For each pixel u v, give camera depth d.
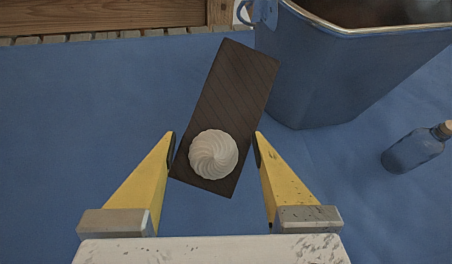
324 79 0.257
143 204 0.122
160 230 0.288
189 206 0.304
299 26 0.222
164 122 0.361
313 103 0.300
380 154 0.363
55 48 0.418
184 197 0.309
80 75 0.393
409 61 0.259
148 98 0.381
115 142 0.339
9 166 0.311
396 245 0.300
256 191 0.320
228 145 0.175
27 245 0.269
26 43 0.419
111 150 0.333
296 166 0.343
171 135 0.181
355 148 0.365
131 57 0.421
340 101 0.310
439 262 0.294
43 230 0.278
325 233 0.106
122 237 0.109
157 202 0.136
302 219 0.113
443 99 0.430
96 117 0.357
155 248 0.097
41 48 0.415
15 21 0.605
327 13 0.398
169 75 0.408
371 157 0.360
